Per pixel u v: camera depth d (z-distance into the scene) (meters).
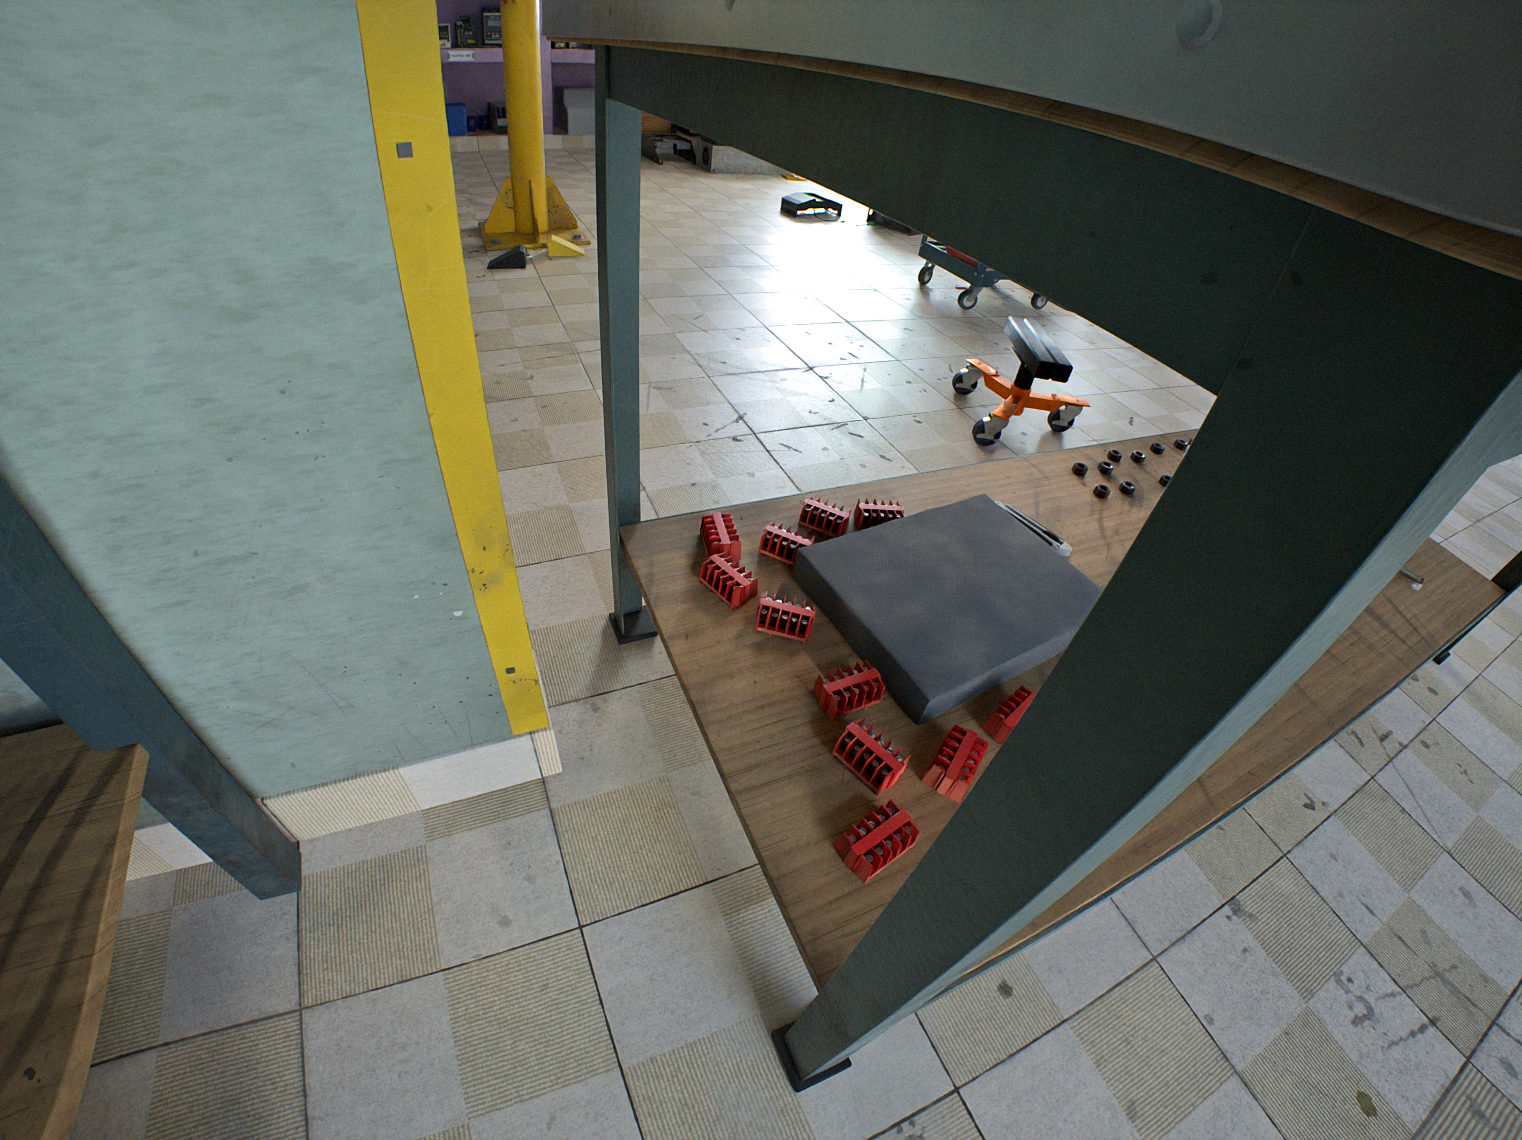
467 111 4.329
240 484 0.418
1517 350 0.078
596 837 0.749
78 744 0.422
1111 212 0.143
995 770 0.224
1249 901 0.742
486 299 1.977
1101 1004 0.645
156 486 0.390
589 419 1.463
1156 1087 0.579
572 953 0.648
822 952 0.501
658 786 0.809
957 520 0.885
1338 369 0.103
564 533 1.156
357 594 0.520
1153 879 0.762
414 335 0.405
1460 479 0.103
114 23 0.238
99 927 0.334
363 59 0.293
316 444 0.425
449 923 0.652
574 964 0.639
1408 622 0.908
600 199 0.584
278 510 0.443
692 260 2.451
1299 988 0.656
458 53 3.700
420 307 0.395
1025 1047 0.610
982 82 0.118
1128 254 0.142
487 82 4.250
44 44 0.233
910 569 0.796
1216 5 0.074
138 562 0.416
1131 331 0.147
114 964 0.551
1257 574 0.127
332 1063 0.531
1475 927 0.714
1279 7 0.068
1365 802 0.865
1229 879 0.765
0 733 0.442
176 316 0.333
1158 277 0.137
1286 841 0.810
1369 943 0.697
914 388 1.761
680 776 0.823
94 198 0.276
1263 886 0.758
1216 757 0.181
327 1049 0.539
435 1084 0.535
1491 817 0.852
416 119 0.324
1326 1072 0.584
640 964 0.648
